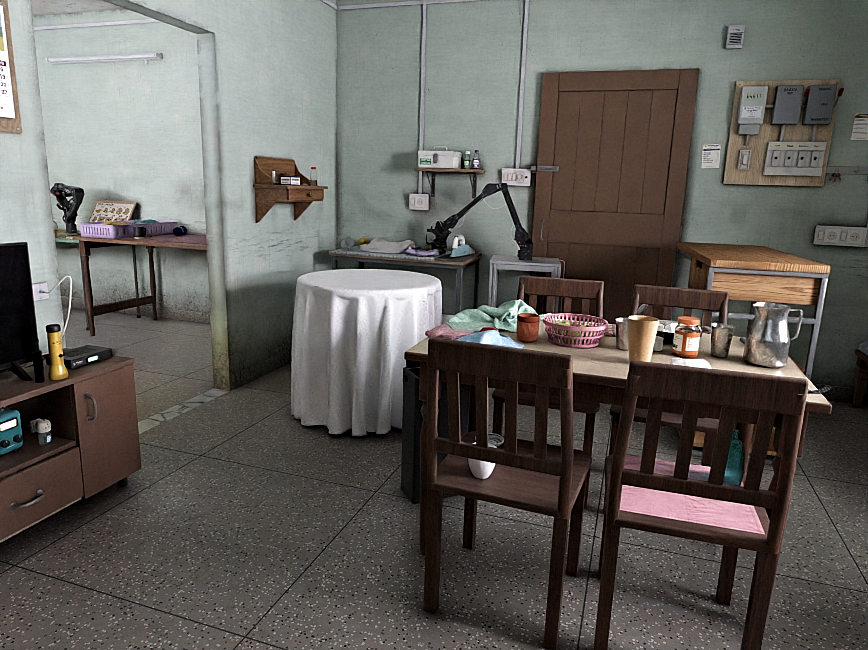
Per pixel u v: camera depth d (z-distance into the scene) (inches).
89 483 90.49
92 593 73.50
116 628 67.94
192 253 209.10
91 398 87.83
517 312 94.53
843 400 152.15
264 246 153.44
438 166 166.55
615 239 161.10
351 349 119.26
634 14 151.06
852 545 89.16
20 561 79.10
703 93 149.46
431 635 68.47
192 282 211.49
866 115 139.58
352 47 176.38
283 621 69.88
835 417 141.54
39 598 72.33
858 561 85.25
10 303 83.20
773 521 57.08
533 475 70.39
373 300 115.36
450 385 63.16
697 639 69.23
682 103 149.76
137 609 71.03
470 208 164.19
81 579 75.98
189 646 65.68
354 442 119.01
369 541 86.13
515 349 59.18
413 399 93.69
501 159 168.59
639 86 152.17
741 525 61.09
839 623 72.62
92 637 66.50
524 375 59.11
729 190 151.74
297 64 159.40
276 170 154.24
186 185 204.49
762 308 73.72
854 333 148.85
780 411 53.10
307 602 73.18
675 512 63.17
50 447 85.84
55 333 83.82
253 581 76.69
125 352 174.81
